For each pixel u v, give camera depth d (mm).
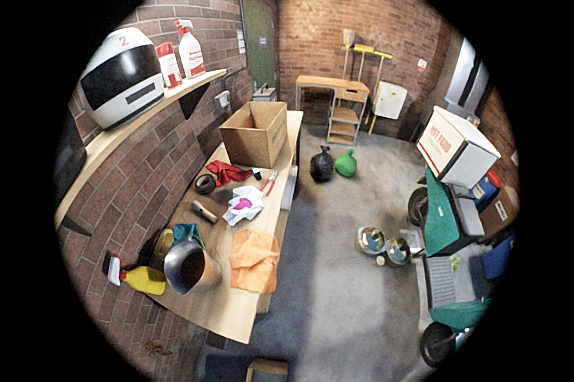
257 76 1462
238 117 877
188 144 743
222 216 684
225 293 475
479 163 654
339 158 1954
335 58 1927
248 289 487
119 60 148
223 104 930
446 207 868
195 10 426
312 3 1302
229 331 388
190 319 398
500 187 1057
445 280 812
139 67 199
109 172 335
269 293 1007
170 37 395
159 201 594
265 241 594
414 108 2149
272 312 1074
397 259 1158
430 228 1024
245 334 386
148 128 473
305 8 1382
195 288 359
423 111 2091
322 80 1923
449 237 781
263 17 1163
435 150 945
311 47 1864
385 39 1462
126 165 404
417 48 1361
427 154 1053
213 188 777
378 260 1310
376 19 1265
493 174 1152
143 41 179
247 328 400
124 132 233
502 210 802
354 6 1205
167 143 596
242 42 975
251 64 1254
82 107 180
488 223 1031
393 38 1403
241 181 820
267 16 1244
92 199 274
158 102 315
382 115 2283
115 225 367
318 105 2641
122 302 333
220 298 462
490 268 812
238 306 448
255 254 540
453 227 760
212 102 866
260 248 581
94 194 281
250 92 1390
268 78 1818
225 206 720
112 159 340
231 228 646
